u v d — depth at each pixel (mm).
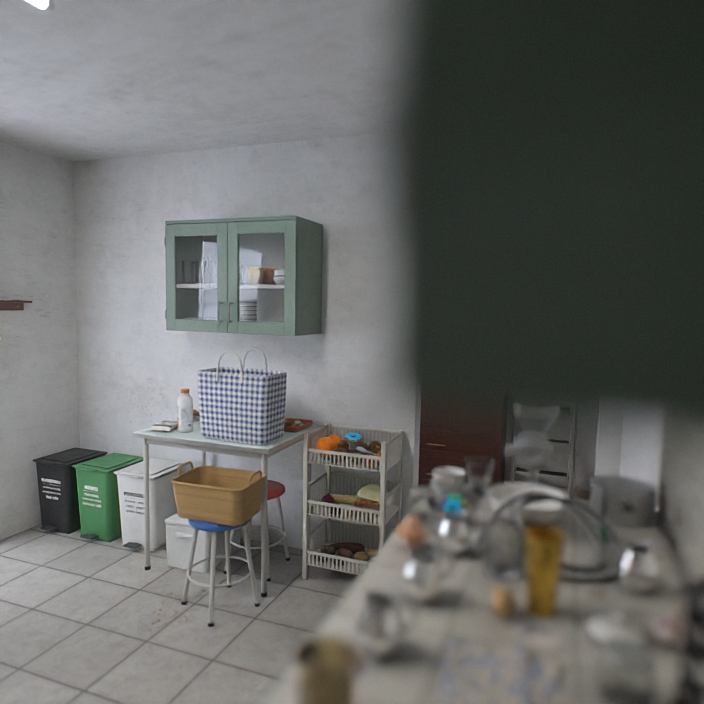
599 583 1112
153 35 1909
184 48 2002
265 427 2692
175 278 3089
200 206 3374
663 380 176
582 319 183
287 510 3325
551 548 966
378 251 3003
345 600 1030
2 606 2634
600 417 183
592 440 4167
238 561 3136
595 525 1409
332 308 3122
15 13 1779
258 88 2364
